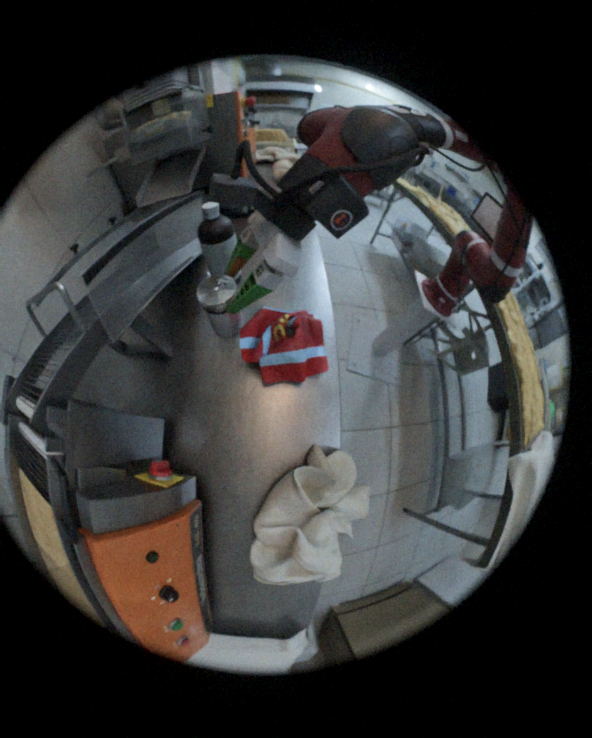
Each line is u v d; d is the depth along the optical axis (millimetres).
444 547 558
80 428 107
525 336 272
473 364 765
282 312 364
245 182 121
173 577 110
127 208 411
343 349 1170
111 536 80
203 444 292
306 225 165
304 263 421
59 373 101
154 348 325
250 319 334
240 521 247
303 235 180
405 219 1482
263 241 183
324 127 82
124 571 65
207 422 304
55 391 95
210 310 267
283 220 160
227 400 316
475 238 218
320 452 253
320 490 230
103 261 126
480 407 985
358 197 104
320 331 324
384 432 991
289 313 345
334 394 318
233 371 332
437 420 990
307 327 327
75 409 104
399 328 838
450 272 418
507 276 137
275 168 403
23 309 151
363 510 210
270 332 332
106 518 88
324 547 164
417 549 635
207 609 127
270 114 1336
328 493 218
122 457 162
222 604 163
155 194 270
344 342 1186
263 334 329
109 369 335
